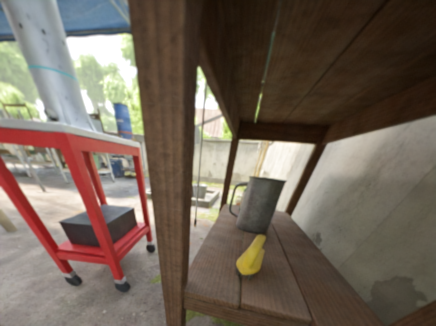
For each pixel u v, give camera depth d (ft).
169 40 0.377
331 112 1.840
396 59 0.927
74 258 2.017
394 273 1.376
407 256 1.309
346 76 1.132
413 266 1.252
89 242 2.076
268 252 1.646
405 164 1.514
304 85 1.305
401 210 1.444
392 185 1.594
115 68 48.864
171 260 0.854
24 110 21.738
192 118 0.526
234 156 2.846
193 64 0.444
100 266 2.924
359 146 2.214
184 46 0.380
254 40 0.887
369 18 0.703
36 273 2.626
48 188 7.992
